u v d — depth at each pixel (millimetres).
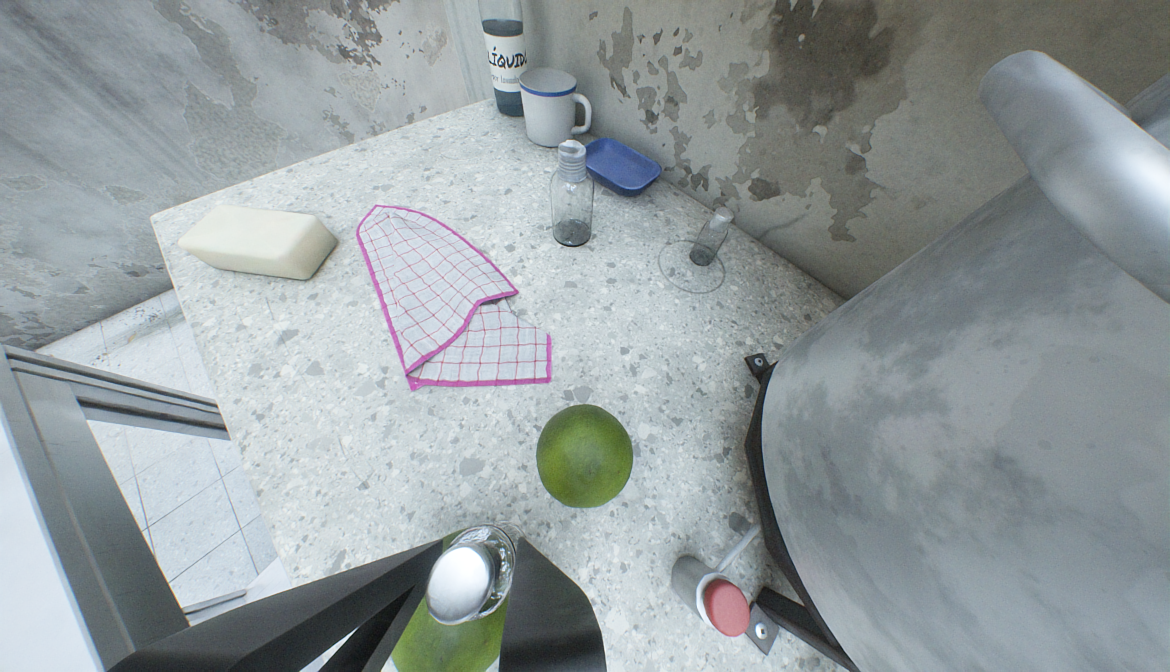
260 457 221
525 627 56
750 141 337
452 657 130
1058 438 58
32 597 167
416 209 370
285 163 1226
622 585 203
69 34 738
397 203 373
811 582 127
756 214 384
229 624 54
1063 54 174
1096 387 54
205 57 917
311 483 216
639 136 439
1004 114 54
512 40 414
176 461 905
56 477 211
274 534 199
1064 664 58
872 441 99
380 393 254
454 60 1429
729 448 257
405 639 131
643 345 301
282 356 261
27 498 189
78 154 858
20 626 160
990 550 68
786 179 334
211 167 1078
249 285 295
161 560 784
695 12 298
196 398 394
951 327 84
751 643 193
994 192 228
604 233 377
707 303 335
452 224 362
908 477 86
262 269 288
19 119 758
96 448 248
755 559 217
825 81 261
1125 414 51
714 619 149
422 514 213
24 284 927
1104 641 52
